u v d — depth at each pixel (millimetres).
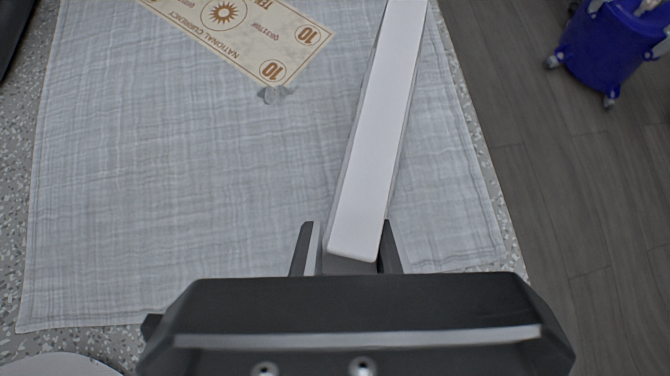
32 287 208
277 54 268
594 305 1083
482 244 228
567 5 1495
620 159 1254
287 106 254
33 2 281
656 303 1083
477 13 1444
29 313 203
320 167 241
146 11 281
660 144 1286
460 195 238
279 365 84
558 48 1298
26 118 250
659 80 1392
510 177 1217
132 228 225
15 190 230
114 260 218
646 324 1060
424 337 88
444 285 103
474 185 240
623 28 997
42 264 214
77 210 227
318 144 247
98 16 281
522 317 91
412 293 101
